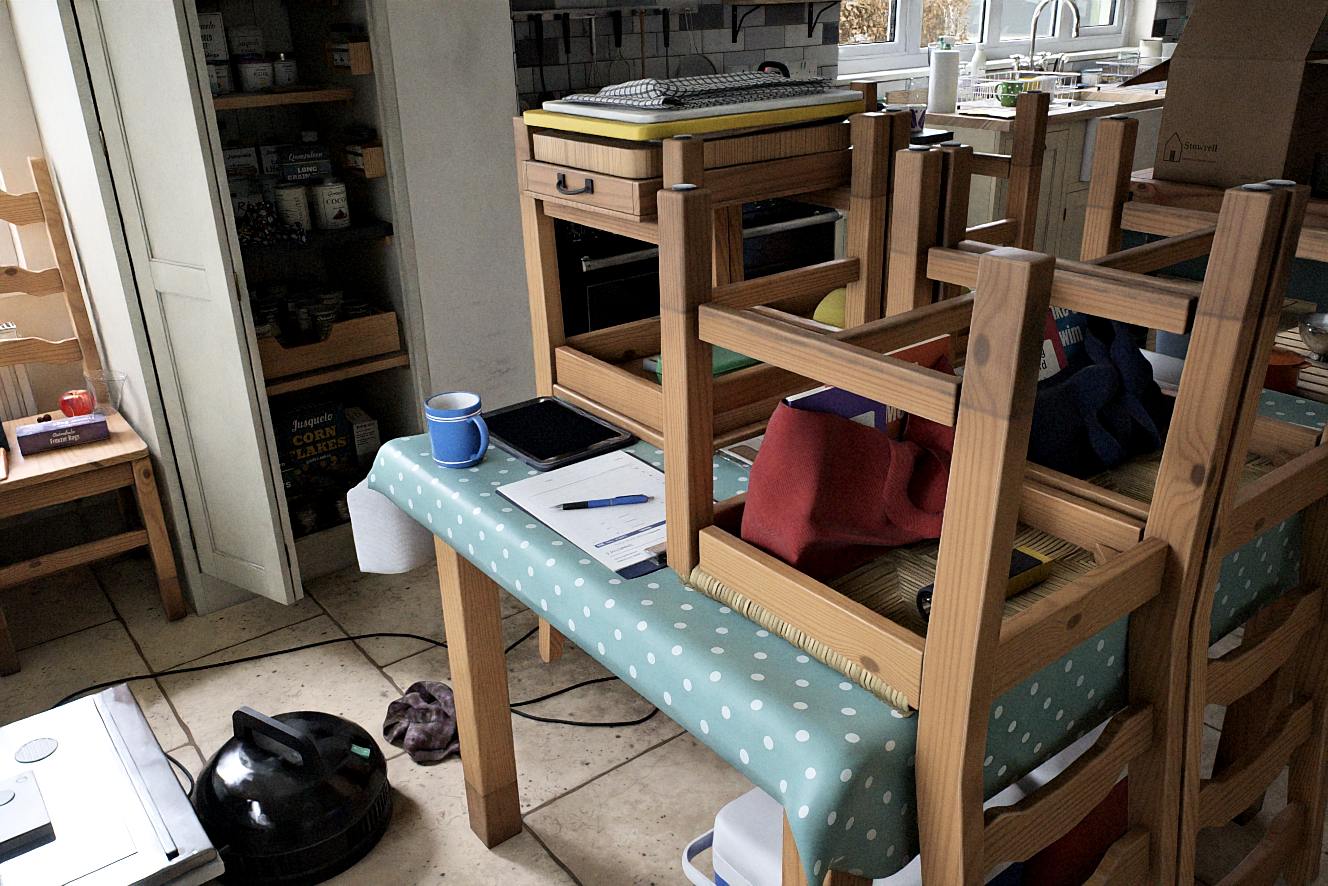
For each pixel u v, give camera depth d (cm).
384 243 276.6
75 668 247.2
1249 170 265.9
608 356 191.9
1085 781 115.5
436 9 256.7
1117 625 120.4
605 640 122.7
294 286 303.3
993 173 195.9
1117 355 145.4
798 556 114.7
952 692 94.7
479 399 157.7
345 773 188.6
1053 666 113.6
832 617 106.2
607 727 222.7
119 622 265.0
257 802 181.4
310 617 265.2
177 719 229.1
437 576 281.8
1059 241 449.4
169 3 196.5
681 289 110.0
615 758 213.7
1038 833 111.2
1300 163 264.0
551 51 343.4
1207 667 128.2
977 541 87.9
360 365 276.4
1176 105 276.1
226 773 186.7
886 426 124.0
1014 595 115.8
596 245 302.3
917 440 126.6
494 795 188.2
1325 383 335.1
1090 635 110.0
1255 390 109.3
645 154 146.6
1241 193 100.1
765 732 102.5
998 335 80.9
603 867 187.3
